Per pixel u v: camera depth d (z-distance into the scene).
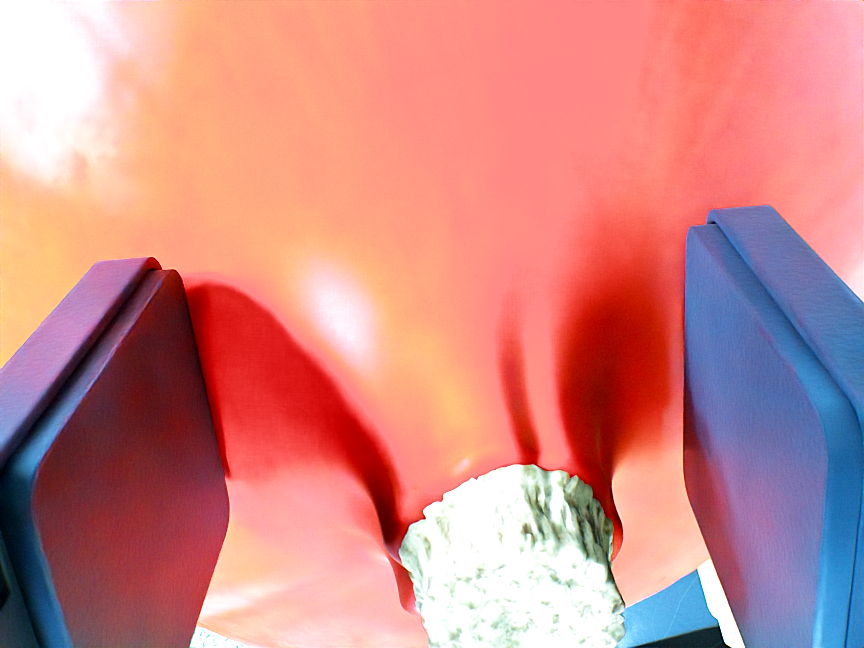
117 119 0.095
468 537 0.073
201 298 0.096
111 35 0.094
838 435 0.057
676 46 0.096
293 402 0.094
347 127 0.091
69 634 0.063
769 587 0.072
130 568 0.075
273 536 0.108
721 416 0.083
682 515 0.117
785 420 0.065
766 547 0.072
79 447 0.067
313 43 0.091
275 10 0.091
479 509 0.074
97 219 0.098
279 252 0.093
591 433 0.083
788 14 0.102
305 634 0.130
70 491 0.065
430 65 0.091
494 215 0.090
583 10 0.093
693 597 0.285
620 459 0.093
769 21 0.101
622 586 0.127
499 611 0.072
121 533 0.074
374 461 0.085
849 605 0.061
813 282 0.072
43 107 0.098
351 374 0.088
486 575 0.070
